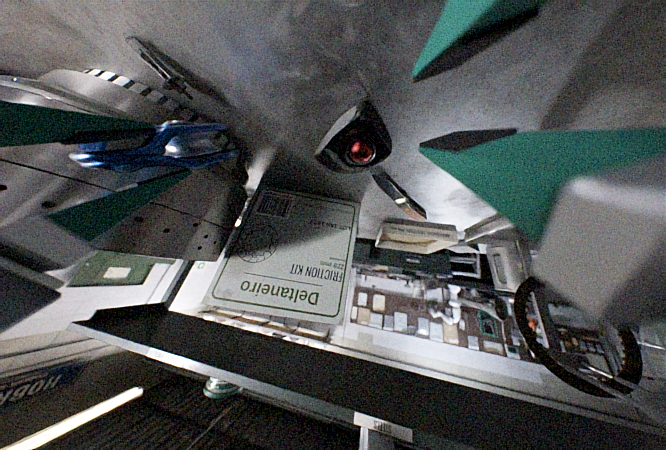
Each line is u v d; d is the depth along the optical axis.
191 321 0.543
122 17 0.123
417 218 0.349
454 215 0.344
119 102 0.153
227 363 0.364
